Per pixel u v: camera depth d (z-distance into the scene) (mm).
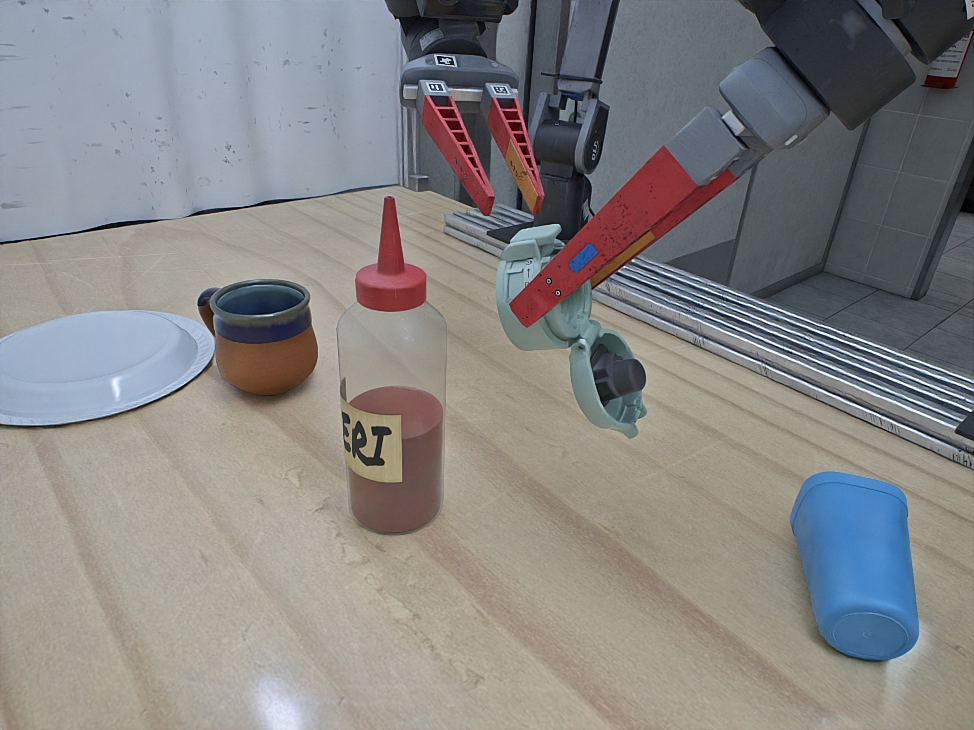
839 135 2886
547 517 472
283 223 1024
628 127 1780
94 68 894
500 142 504
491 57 1498
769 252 2885
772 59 273
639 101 1767
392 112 1201
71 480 482
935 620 408
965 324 2894
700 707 350
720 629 394
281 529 449
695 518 479
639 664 371
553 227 365
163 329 653
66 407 549
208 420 556
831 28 261
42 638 367
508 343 707
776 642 388
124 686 344
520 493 494
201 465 504
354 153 1195
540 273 341
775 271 3007
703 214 2218
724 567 438
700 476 522
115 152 949
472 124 1552
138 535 438
